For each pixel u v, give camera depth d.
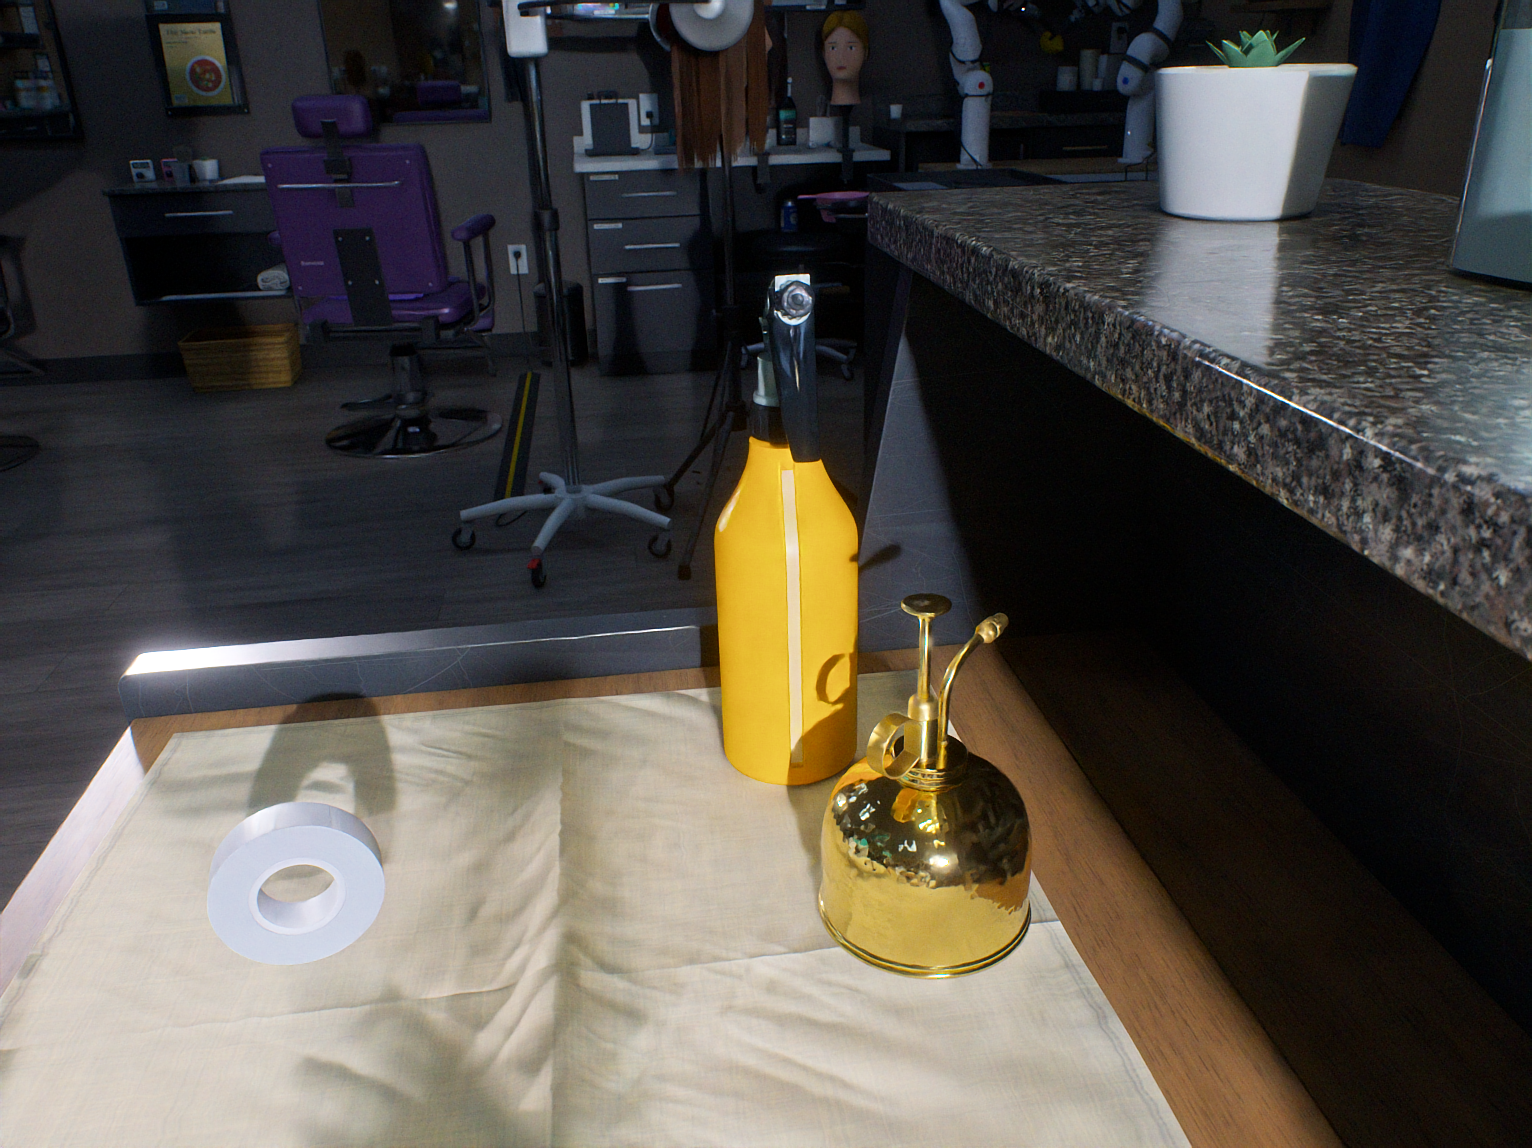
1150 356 0.357
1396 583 0.530
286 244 3.441
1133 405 0.372
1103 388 0.395
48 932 0.551
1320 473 0.276
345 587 2.798
